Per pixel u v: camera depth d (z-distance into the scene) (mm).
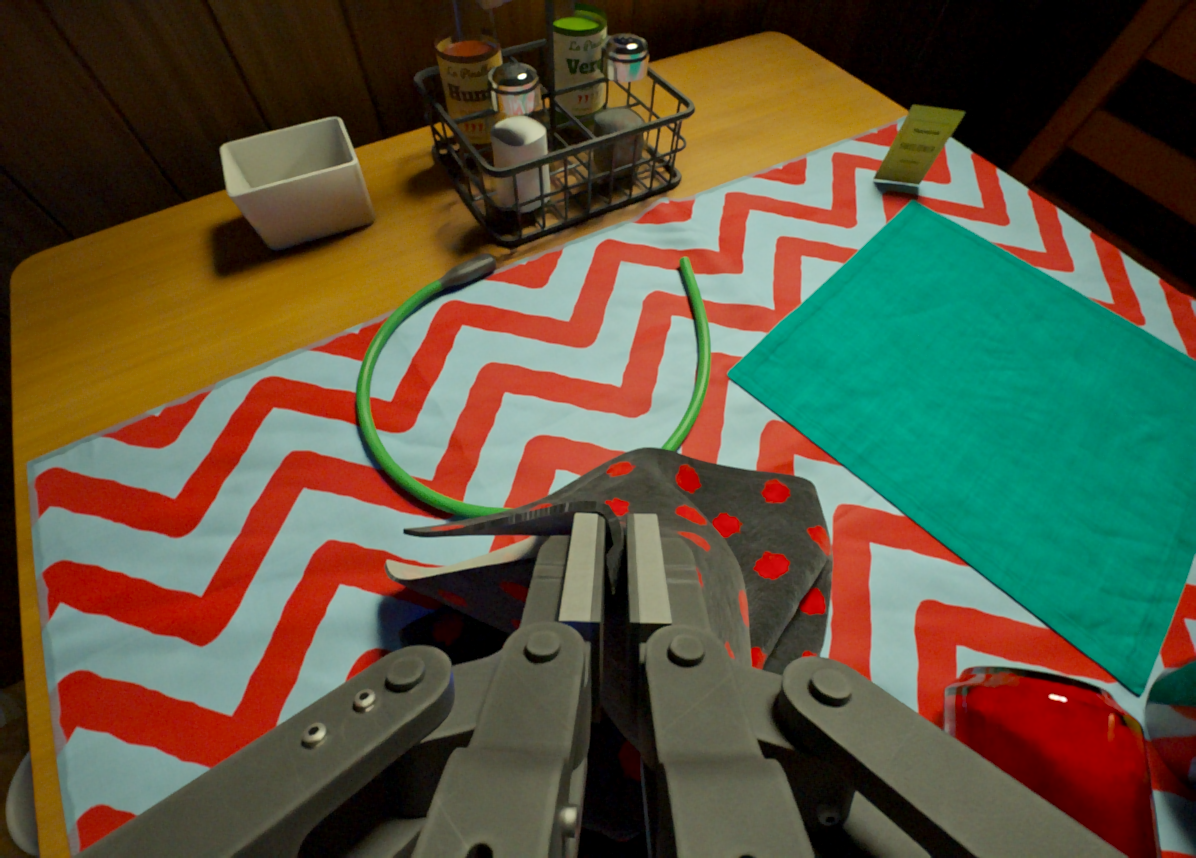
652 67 511
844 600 252
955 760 56
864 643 243
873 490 283
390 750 62
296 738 60
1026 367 327
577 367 320
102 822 201
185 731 219
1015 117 931
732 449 294
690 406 300
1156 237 825
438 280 341
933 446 296
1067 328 346
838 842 66
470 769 52
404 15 425
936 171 434
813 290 358
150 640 236
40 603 243
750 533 253
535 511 129
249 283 352
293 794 54
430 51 457
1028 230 399
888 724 61
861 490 283
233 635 239
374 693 65
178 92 388
